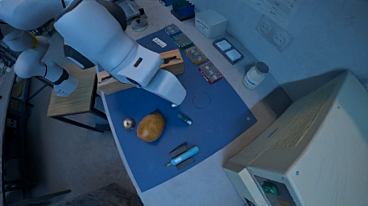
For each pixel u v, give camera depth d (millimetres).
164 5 733
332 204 80
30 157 1168
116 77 231
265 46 432
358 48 138
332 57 210
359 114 123
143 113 434
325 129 126
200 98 445
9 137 1081
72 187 1040
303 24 249
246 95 441
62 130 1338
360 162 91
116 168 1148
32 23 173
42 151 1213
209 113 421
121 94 471
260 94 439
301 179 105
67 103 656
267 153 204
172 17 665
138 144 392
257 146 279
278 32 336
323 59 239
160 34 599
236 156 322
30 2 139
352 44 148
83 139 1284
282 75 419
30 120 1426
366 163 87
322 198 88
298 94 379
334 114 132
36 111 1490
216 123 406
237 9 451
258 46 466
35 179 1039
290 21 283
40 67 436
